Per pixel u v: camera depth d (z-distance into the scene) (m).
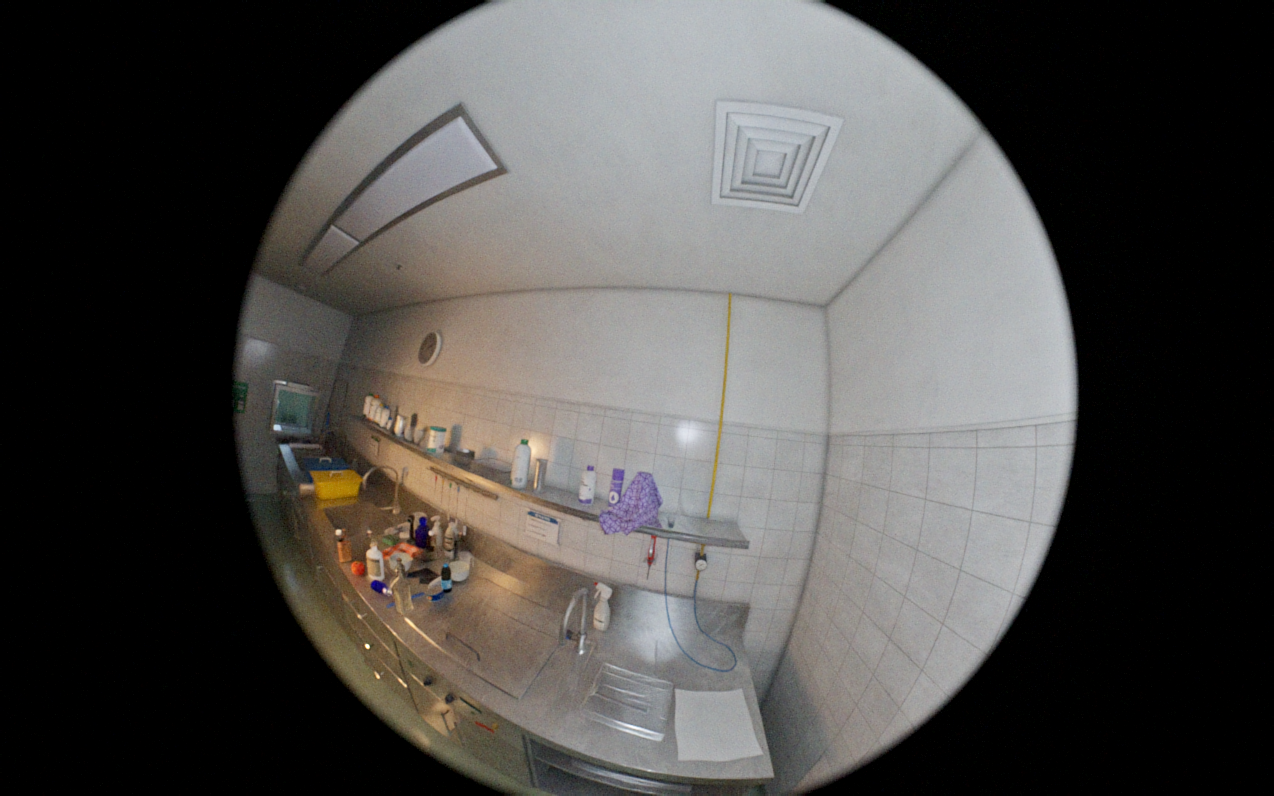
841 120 0.313
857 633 0.481
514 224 0.849
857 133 0.328
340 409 1.738
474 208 0.736
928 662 0.209
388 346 1.673
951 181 0.283
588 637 0.800
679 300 1.259
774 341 1.143
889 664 0.308
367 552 0.631
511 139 0.474
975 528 0.257
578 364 1.277
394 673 0.421
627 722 0.426
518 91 0.335
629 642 0.810
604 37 0.231
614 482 0.982
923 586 0.338
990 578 0.176
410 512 1.271
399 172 0.461
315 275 0.975
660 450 1.132
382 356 1.670
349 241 0.724
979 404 0.308
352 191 0.459
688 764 0.284
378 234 0.759
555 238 0.944
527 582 1.070
